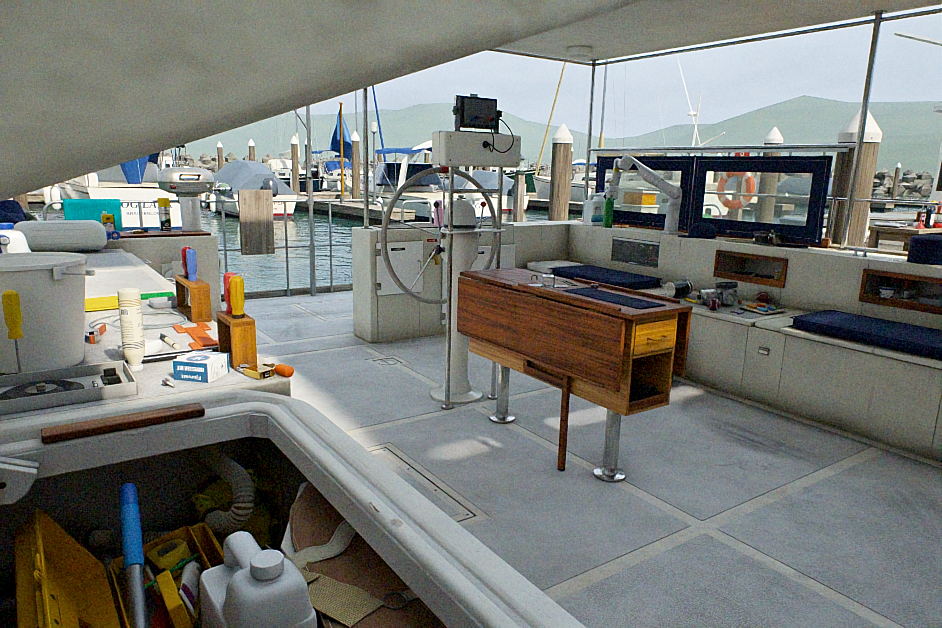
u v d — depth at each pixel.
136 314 1.489
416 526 0.938
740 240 4.490
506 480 2.672
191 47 0.078
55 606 1.105
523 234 5.275
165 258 3.814
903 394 3.041
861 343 3.195
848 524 2.399
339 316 5.513
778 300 4.069
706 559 2.158
